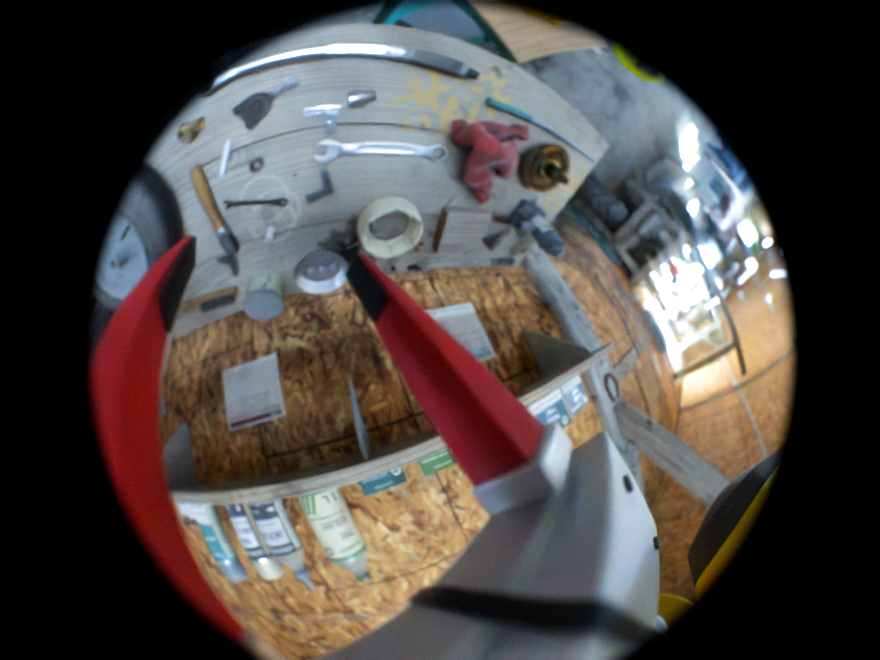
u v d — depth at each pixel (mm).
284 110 86
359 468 218
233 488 146
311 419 417
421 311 67
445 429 56
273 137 123
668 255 1087
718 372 856
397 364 65
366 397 480
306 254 405
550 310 819
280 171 192
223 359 372
